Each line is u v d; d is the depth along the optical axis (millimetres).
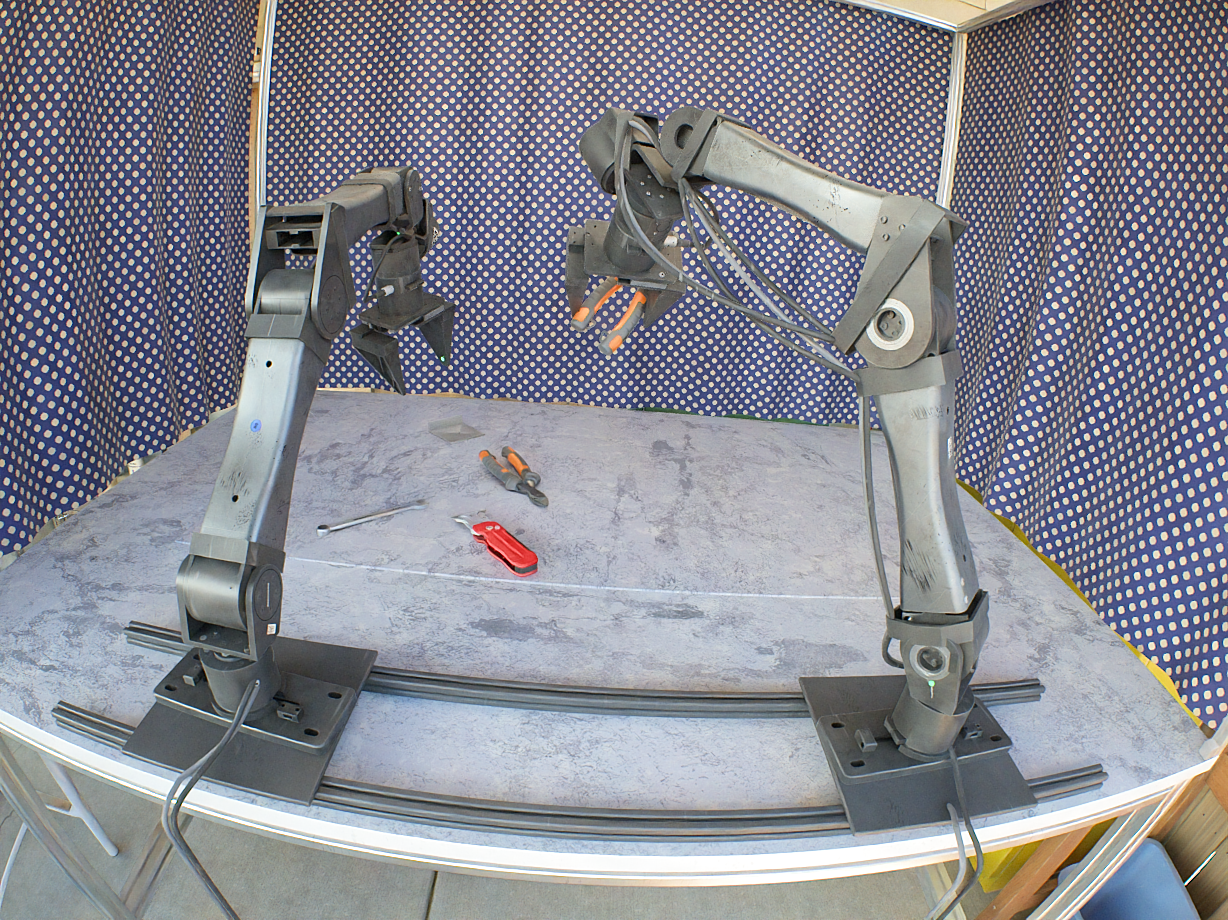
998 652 655
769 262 1320
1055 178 864
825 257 1312
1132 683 582
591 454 1141
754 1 1079
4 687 411
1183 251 587
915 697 449
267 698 451
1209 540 546
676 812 430
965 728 487
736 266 488
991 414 1096
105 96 679
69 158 623
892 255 390
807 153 1215
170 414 1001
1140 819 500
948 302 427
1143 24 552
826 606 741
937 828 427
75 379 732
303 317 481
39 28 459
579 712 547
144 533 730
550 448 1152
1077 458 828
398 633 628
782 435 1335
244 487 449
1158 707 534
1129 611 666
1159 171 613
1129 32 589
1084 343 823
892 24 1100
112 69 670
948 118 1147
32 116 523
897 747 476
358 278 1325
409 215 692
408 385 1400
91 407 779
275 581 455
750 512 969
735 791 473
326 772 445
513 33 1116
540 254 1289
